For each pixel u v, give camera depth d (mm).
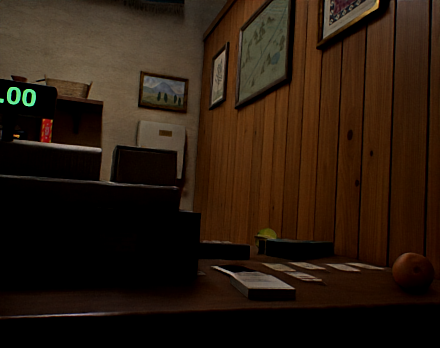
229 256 928
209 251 919
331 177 1231
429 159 881
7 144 635
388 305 573
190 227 670
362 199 1084
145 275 640
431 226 861
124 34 2688
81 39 2590
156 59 2756
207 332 476
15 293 498
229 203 2087
